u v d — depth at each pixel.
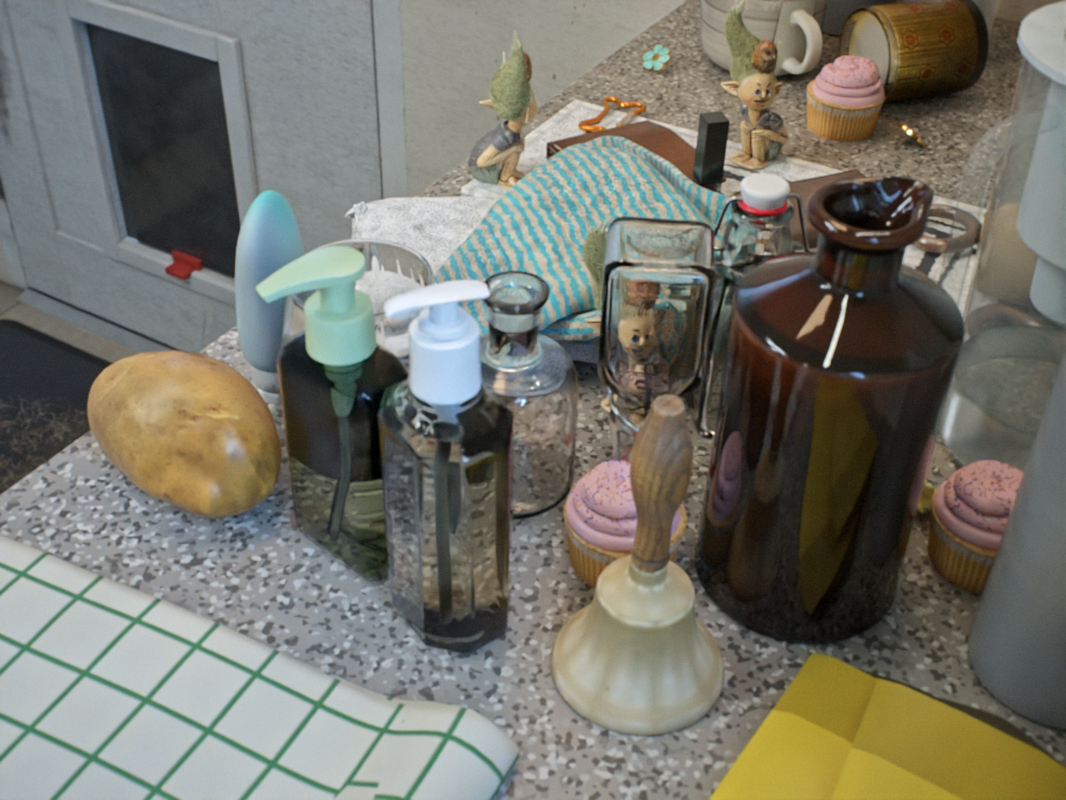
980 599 0.619
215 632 0.616
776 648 0.627
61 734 0.571
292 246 0.716
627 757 0.575
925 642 0.632
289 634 0.627
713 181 0.826
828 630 0.623
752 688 0.607
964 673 0.617
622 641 0.575
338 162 1.851
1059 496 0.530
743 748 0.580
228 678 0.594
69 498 0.699
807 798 0.538
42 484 0.707
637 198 0.814
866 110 1.032
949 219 0.931
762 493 0.585
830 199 0.549
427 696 0.599
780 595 0.612
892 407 0.541
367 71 1.733
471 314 0.771
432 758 0.543
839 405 0.540
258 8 1.789
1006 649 0.586
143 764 0.559
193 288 2.178
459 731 0.554
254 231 0.690
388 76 1.718
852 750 0.542
